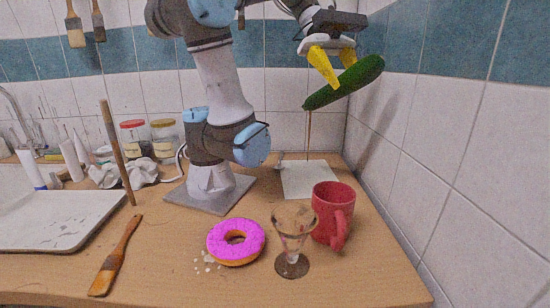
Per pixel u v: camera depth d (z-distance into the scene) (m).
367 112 0.590
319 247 0.386
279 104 0.748
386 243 0.391
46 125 0.753
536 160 0.171
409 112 0.392
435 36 0.306
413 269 0.334
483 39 0.222
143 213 0.463
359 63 0.377
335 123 0.780
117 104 0.731
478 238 0.235
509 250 0.194
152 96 0.725
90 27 0.618
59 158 0.722
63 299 0.273
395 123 0.443
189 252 0.368
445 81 0.293
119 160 0.432
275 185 0.591
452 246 0.278
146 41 0.649
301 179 0.622
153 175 0.597
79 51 0.647
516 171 0.191
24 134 0.765
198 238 0.401
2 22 0.596
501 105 0.206
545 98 0.162
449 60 0.282
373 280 0.319
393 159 0.453
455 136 0.279
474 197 0.245
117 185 0.572
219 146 0.402
